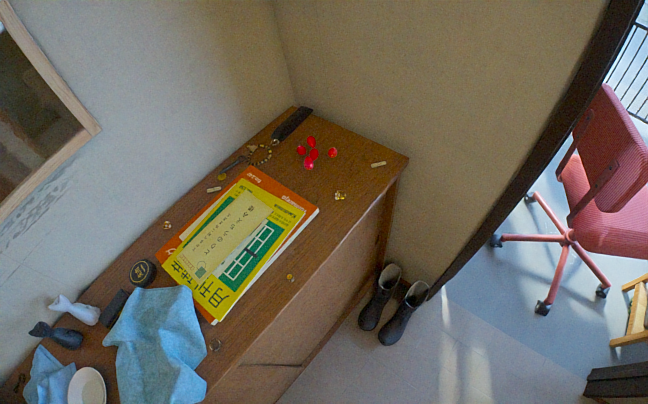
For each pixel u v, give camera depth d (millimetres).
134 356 412
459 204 668
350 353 1194
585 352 990
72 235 456
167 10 418
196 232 554
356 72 585
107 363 417
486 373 1048
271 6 586
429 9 382
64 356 422
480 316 1208
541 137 394
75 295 504
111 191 496
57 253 439
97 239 509
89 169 440
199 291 476
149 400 371
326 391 1101
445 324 1214
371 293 1355
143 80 452
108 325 446
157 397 357
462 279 1332
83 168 429
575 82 298
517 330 1134
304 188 618
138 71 436
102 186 475
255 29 589
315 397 1089
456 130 520
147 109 486
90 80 374
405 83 522
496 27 335
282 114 786
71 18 303
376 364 1150
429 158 628
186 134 587
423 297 1087
